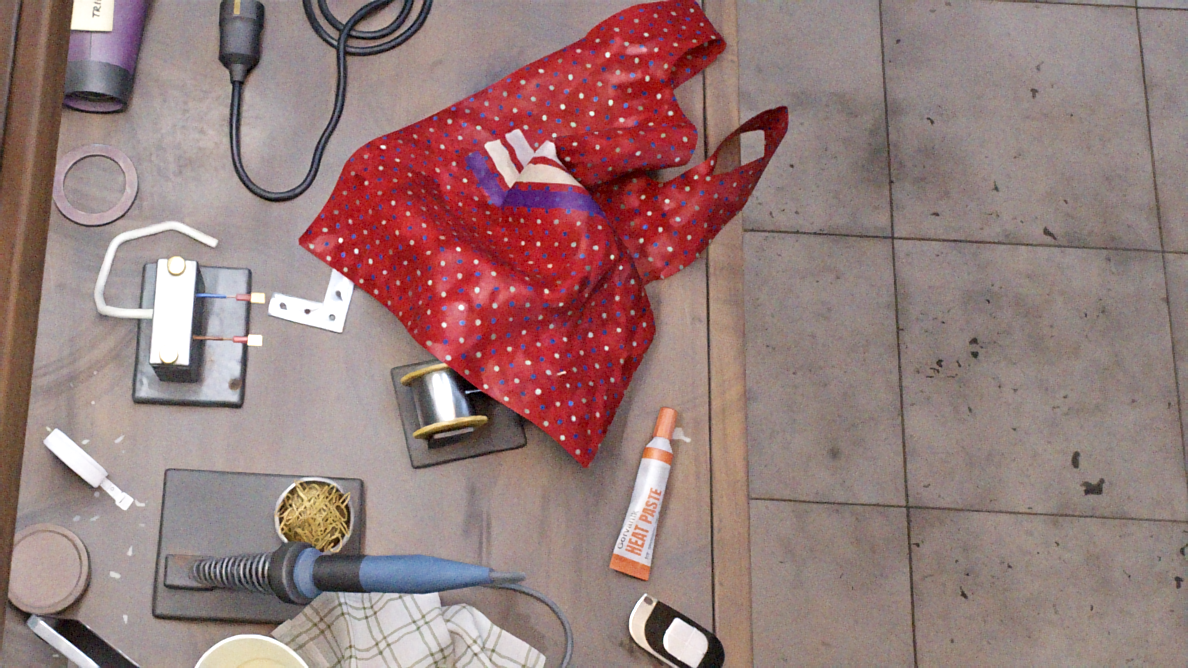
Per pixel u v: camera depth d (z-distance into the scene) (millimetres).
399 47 1086
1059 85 2030
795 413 1904
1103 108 2021
